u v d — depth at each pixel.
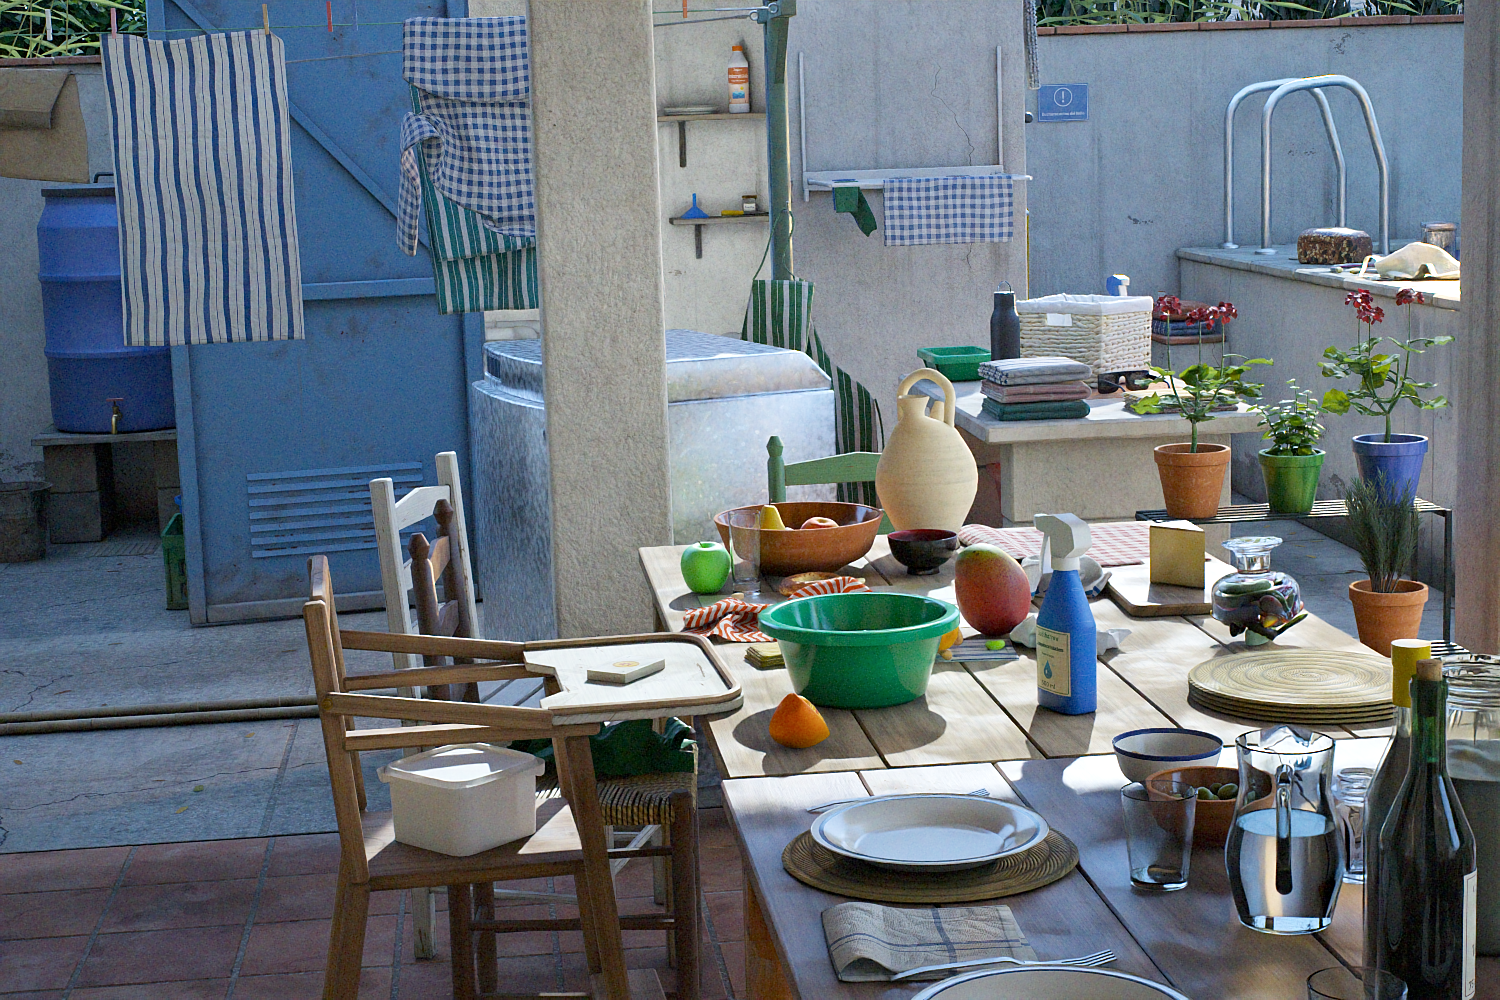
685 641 3.347
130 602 7.689
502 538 5.475
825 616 3.151
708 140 9.396
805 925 2.204
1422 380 7.244
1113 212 9.631
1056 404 5.301
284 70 5.731
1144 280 9.689
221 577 7.287
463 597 3.972
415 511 4.327
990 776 2.674
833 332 7.547
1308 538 8.116
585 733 2.978
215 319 5.795
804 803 2.593
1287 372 8.459
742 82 9.237
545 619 5.273
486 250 6.211
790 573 3.849
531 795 3.141
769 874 2.356
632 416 4.769
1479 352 5.082
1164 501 5.376
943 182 7.024
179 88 5.699
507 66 5.759
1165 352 9.102
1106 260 9.658
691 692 3.050
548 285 4.709
